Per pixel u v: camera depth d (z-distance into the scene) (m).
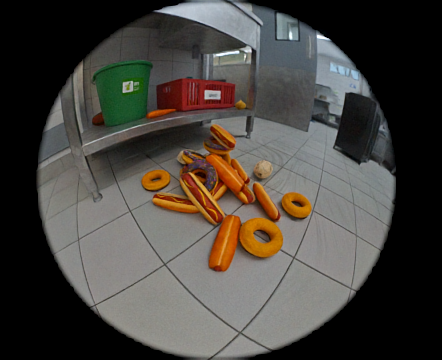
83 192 0.384
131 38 0.428
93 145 0.288
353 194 0.440
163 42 0.469
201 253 0.268
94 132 0.392
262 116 1.764
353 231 0.278
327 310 0.123
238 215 0.363
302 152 0.806
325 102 3.544
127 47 0.455
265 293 0.190
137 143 0.820
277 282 0.207
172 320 0.141
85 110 0.459
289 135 1.163
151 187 0.408
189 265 0.242
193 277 0.221
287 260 0.246
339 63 2.342
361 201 0.395
